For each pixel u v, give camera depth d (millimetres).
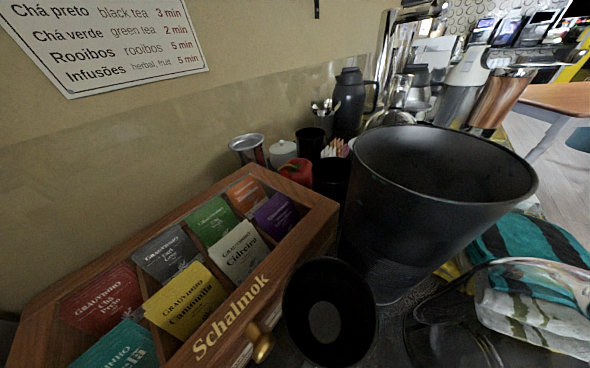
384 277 141
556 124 905
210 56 299
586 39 2284
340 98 536
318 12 465
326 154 296
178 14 240
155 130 274
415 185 169
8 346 146
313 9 453
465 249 205
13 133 169
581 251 166
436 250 96
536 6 2662
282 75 453
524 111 1073
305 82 539
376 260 131
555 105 903
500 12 2942
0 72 151
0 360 137
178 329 166
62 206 217
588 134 1532
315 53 527
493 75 320
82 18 176
